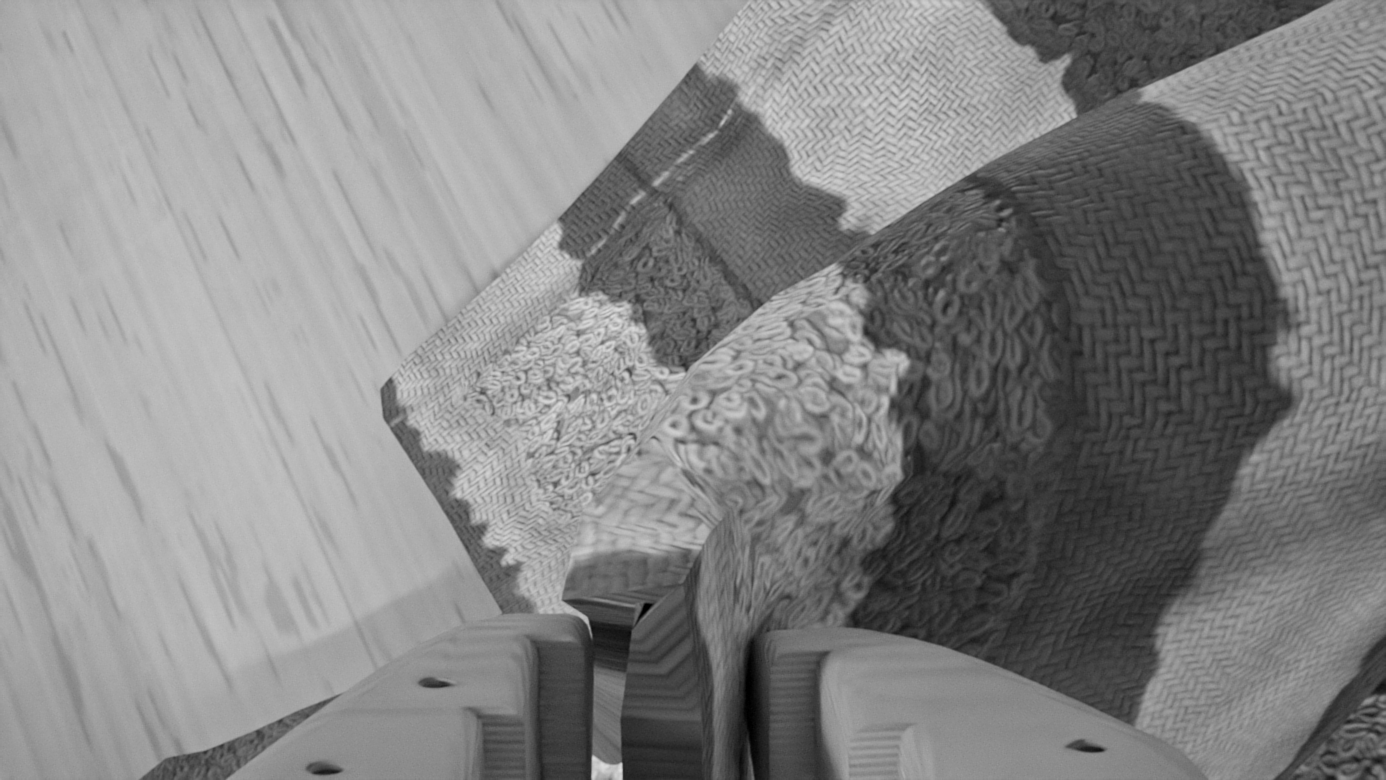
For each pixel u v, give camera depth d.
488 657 0.128
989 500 0.145
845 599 0.145
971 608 0.150
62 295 0.309
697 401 0.138
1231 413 0.148
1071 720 0.121
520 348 0.277
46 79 0.320
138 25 0.318
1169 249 0.148
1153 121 0.155
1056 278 0.146
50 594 0.297
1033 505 0.146
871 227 0.262
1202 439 0.148
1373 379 0.151
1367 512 0.159
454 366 0.280
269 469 0.292
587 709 0.135
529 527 0.257
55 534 0.299
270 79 0.309
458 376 0.279
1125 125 0.156
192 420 0.298
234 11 0.314
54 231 0.312
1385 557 0.166
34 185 0.315
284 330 0.297
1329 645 0.171
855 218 0.264
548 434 0.267
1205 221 0.149
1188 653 0.161
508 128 0.296
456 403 0.277
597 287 0.276
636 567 0.126
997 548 0.147
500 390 0.275
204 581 0.291
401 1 0.306
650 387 0.264
